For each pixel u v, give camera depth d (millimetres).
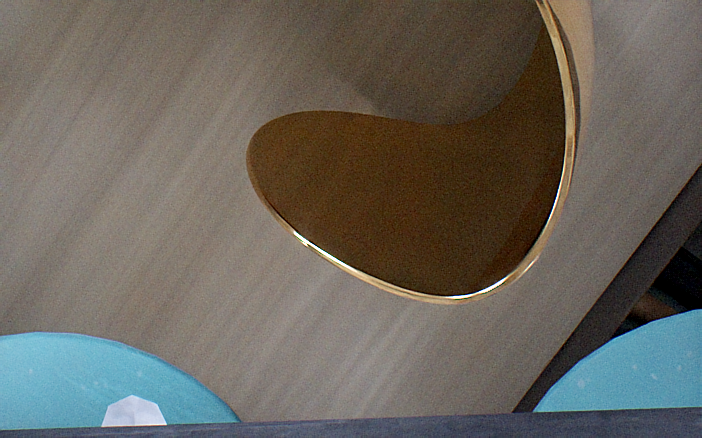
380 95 281
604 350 132
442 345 293
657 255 286
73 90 283
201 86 282
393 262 244
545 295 290
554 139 257
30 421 133
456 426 63
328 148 268
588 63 230
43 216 290
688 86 277
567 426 62
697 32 275
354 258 240
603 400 131
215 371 297
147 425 65
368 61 279
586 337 291
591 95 234
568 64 220
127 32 280
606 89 278
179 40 279
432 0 275
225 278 292
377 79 280
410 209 261
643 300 1113
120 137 285
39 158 287
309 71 280
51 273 293
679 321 130
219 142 284
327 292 291
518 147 268
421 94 280
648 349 131
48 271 293
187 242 290
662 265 287
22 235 291
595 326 290
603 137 281
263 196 246
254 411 299
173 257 291
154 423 68
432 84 280
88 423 133
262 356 296
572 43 223
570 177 225
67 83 283
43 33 280
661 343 130
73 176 287
